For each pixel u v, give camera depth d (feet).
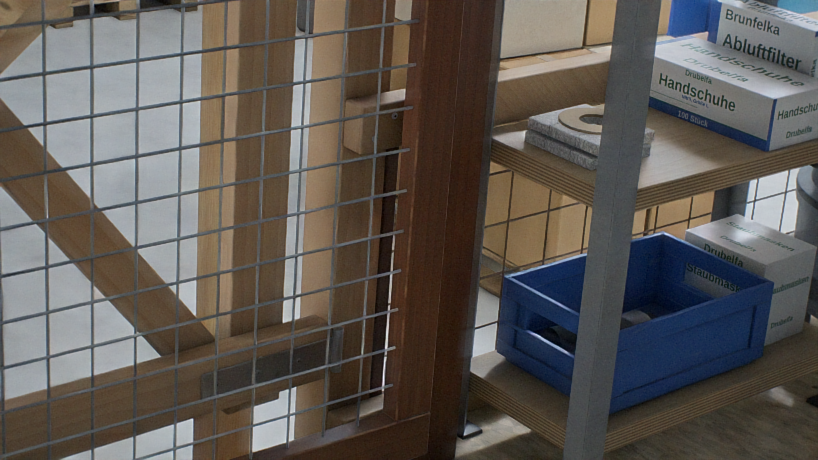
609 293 6.581
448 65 6.305
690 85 7.210
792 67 7.316
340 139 6.178
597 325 6.625
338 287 7.047
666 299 7.914
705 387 7.324
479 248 7.087
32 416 6.269
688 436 7.597
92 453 5.995
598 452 6.886
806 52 7.247
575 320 6.987
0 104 5.858
